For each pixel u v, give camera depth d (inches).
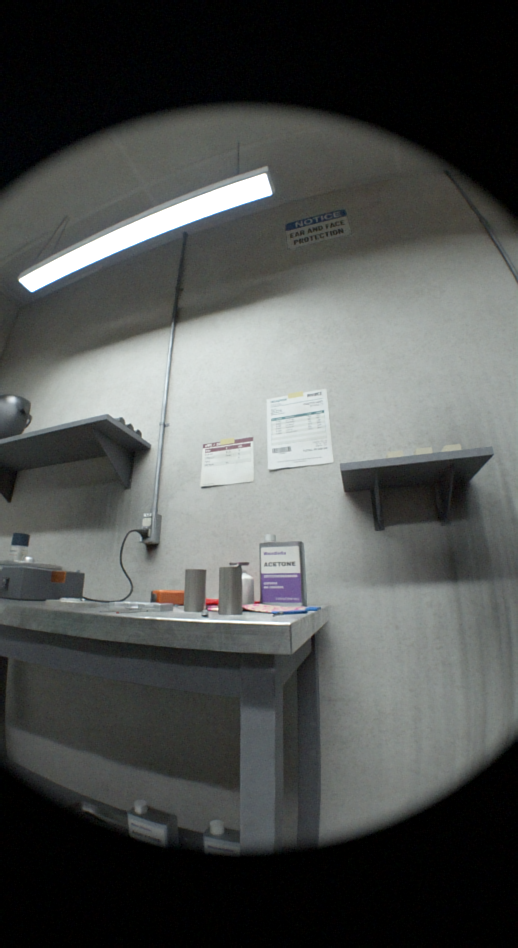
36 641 22.92
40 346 72.71
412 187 51.95
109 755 38.14
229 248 61.29
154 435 52.02
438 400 39.06
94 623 20.00
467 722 27.94
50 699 43.41
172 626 18.30
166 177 55.53
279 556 32.84
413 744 28.93
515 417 35.33
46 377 67.52
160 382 55.30
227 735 34.86
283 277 53.96
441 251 45.60
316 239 54.47
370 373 43.19
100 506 51.12
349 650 33.90
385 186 54.04
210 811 32.38
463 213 46.60
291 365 47.69
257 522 41.82
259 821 14.49
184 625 18.10
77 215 61.48
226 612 21.46
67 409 61.44
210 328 55.53
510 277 40.58
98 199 58.68
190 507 45.73
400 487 37.47
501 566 31.47
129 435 46.78
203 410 50.37
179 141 49.11
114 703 40.26
